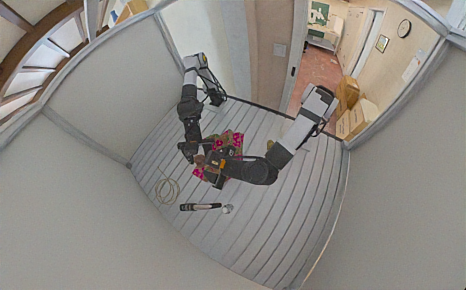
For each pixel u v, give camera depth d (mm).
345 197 354
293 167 523
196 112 372
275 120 687
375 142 275
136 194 482
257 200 478
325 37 3537
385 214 104
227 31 559
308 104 234
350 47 1632
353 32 1336
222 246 384
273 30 525
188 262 264
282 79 789
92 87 353
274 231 386
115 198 318
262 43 641
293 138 242
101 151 481
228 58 899
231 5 402
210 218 465
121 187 420
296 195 450
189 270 225
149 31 479
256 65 785
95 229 131
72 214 96
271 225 404
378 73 730
